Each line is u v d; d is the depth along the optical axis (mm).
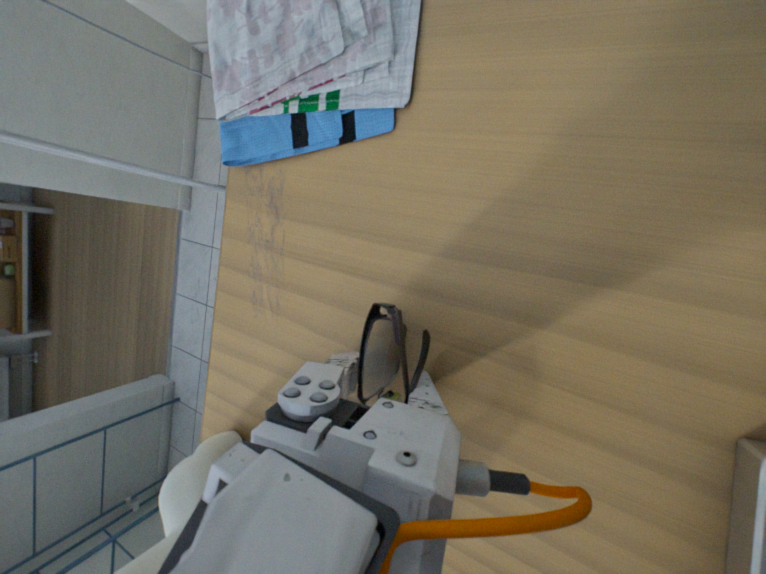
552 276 154
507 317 164
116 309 1949
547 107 150
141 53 1276
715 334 131
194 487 204
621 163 140
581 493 99
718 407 132
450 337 178
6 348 2372
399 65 174
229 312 250
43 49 1041
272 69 198
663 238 136
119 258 1893
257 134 217
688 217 132
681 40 128
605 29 138
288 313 225
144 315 1831
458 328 175
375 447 94
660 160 134
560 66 146
